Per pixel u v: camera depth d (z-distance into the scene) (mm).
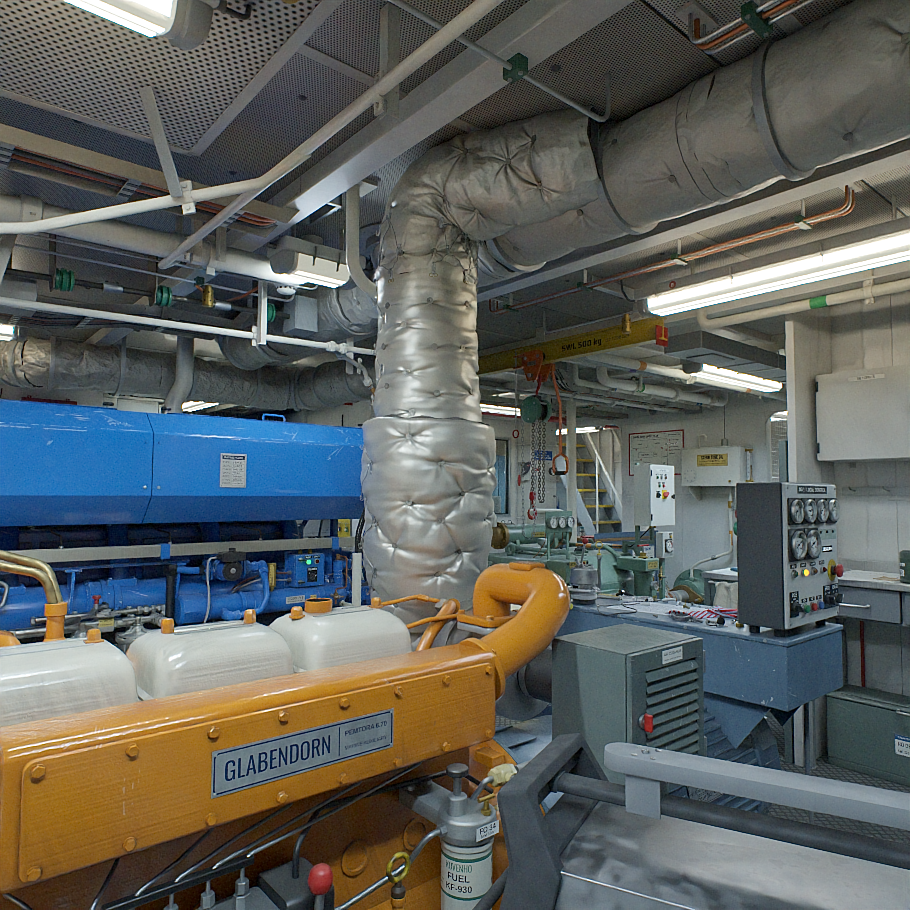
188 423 2606
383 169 2133
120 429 2400
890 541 3258
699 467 6232
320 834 1152
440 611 1714
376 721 1090
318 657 1245
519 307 3413
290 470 2811
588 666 1407
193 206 1650
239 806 941
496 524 5107
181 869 1004
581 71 1634
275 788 976
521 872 831
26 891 878
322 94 1735
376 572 1898
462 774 1131
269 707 988
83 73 1474
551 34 1350
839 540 3432
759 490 1870
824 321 3451
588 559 4916
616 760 892
